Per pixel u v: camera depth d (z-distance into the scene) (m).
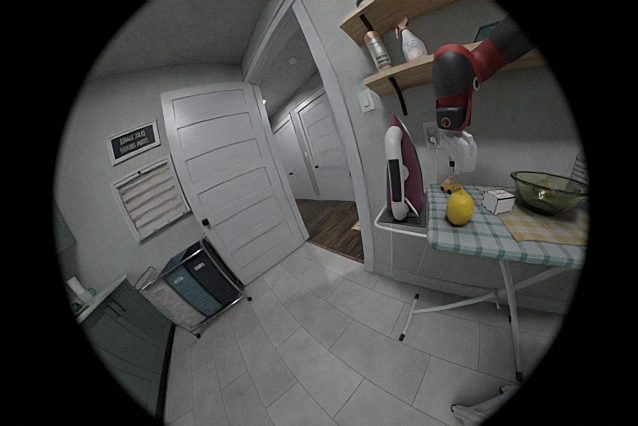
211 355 0.414
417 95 0.328
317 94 1.994
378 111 0.488
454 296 0.490
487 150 0.221
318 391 0.273
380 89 0.358
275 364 0.441
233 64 0.863
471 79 0.074
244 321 0.784
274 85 1.782
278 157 1.499
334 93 0.557
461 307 0.396
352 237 1.653
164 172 0.663
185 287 0.590
